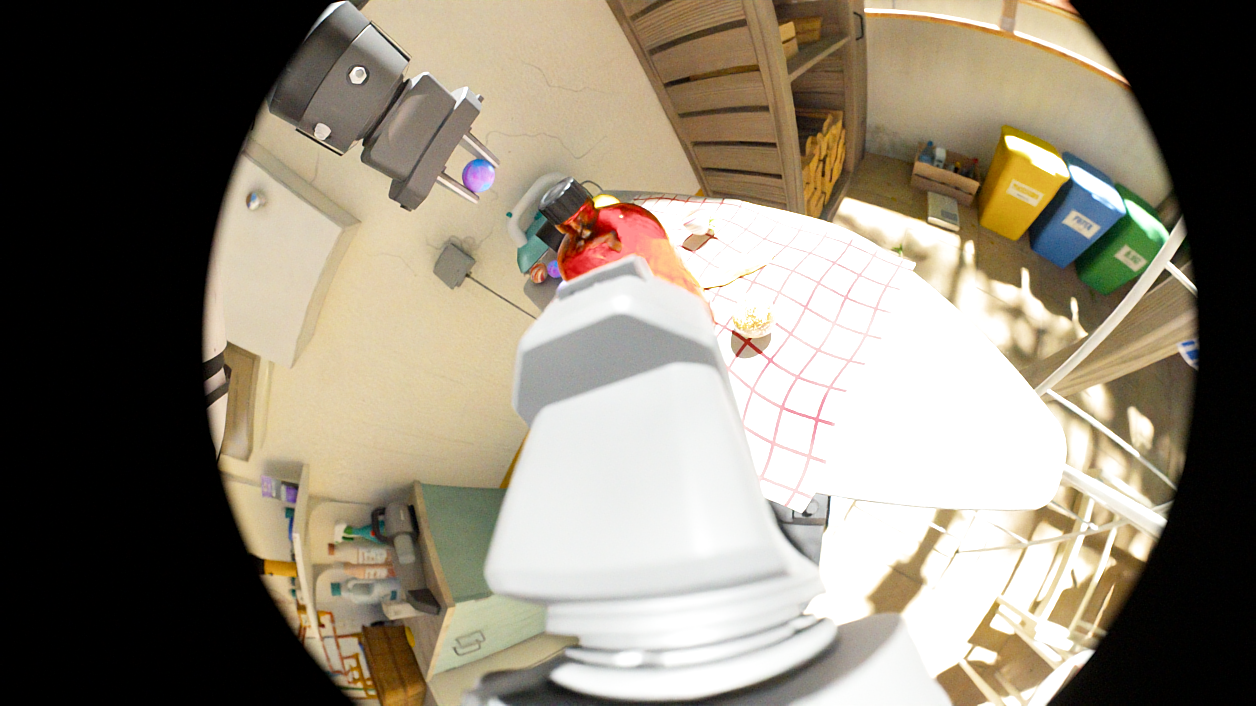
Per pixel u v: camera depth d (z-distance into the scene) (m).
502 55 0.307
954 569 0.510
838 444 0.210
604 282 0.060
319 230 0.142
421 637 0.255
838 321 0.253
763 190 0.876
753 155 0.747
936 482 0.160
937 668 0.318
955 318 0.203
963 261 0.936
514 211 0.492
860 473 0.192
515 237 0.521
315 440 0.223
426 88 0.079
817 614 0.647
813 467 0.209
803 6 0.569
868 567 0.666
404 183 0.108
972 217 0.978
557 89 0.460
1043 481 0.104
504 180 0.498
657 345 0.050
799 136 0.882
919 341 0.213
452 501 0.591
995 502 0.125
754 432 0.243
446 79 0.251
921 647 0.406
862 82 0.893
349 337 0.298
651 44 0.484
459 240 0.474
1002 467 0.133
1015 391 0.149
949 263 0.967
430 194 0.366
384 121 0.065
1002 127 0.563
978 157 0.880
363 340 0.332
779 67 0.424
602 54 0.475
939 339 0.204
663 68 0.559
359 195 0.227
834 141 1.034
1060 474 0.095
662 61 0.534
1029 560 0.349
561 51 0.397
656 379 0.051
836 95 0.924
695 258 0.359
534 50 0.350
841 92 0.893
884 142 1.297
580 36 0.399
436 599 0.297
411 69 0.178
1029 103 0.397
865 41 0.711
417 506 0.454
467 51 0.243
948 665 0.302
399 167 0.097
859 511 0.776
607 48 0.471
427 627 0.266
